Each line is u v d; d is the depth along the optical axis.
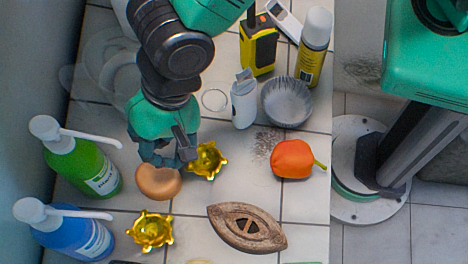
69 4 0.736
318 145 0.848
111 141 0.533
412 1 0.803
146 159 0.601
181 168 0.758
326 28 0.692
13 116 0.590
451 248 1.774
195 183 0.760
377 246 1.674
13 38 0.579
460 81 0.801
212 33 0.447
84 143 0.582
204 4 0.409
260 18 0.715
